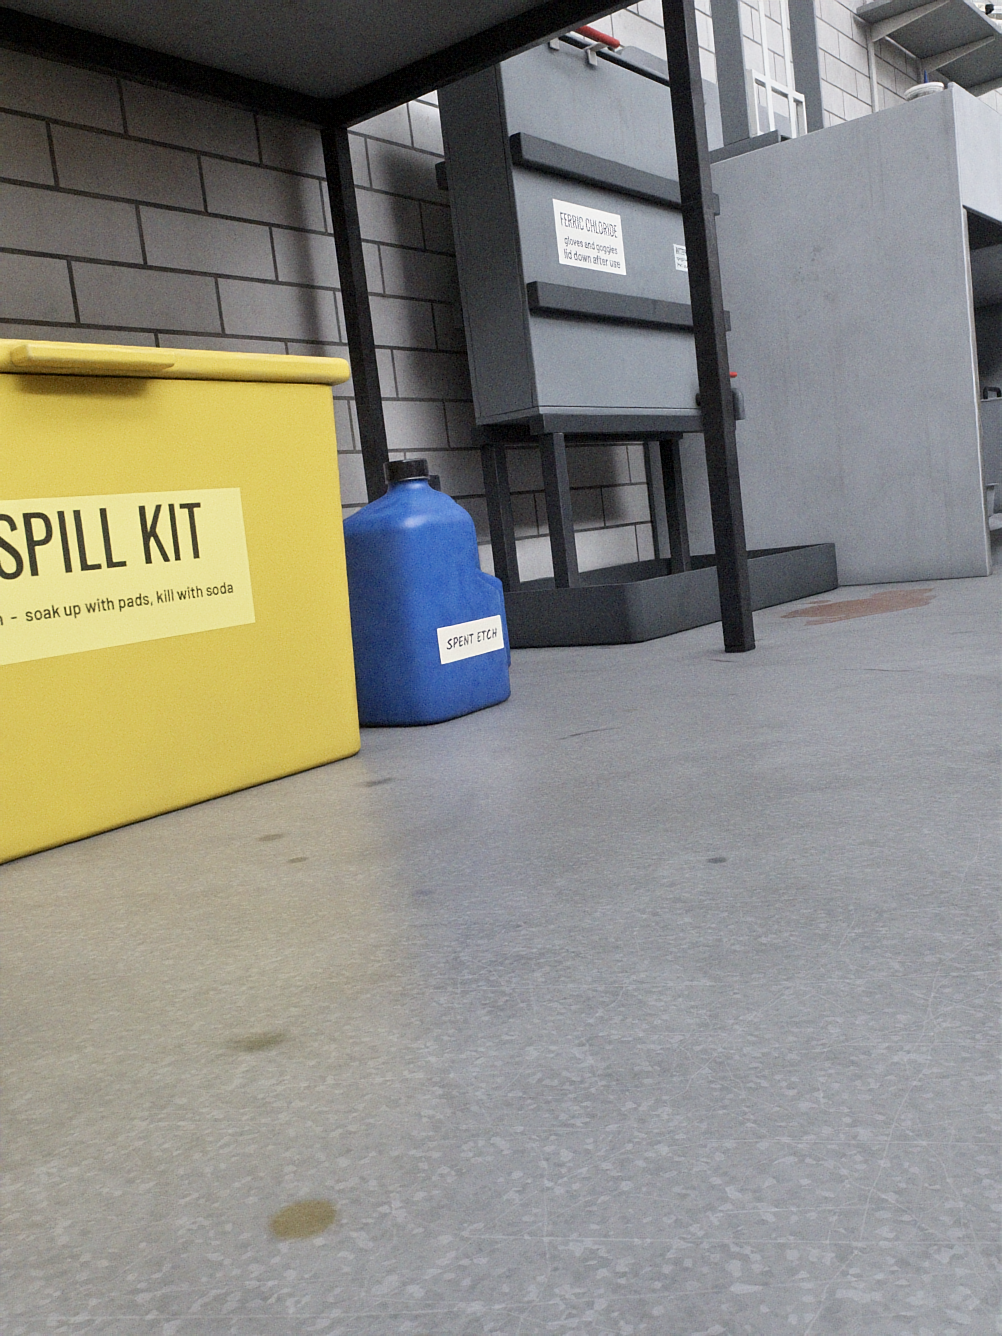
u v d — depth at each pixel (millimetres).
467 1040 441
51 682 838
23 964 592
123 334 1582
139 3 1411
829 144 2252
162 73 1550
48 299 1497
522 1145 361
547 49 1899
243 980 532
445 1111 388
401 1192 342
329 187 1800
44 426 831
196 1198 352
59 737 843
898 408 2252
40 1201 361
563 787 848
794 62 2698
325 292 1871
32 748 827
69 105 1527
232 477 961
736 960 487
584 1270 297
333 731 1053
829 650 1420
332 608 1050
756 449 2441
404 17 1533
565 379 1917
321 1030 466
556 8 1528
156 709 907
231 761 964
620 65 2097
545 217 1884
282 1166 365
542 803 806
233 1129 393
